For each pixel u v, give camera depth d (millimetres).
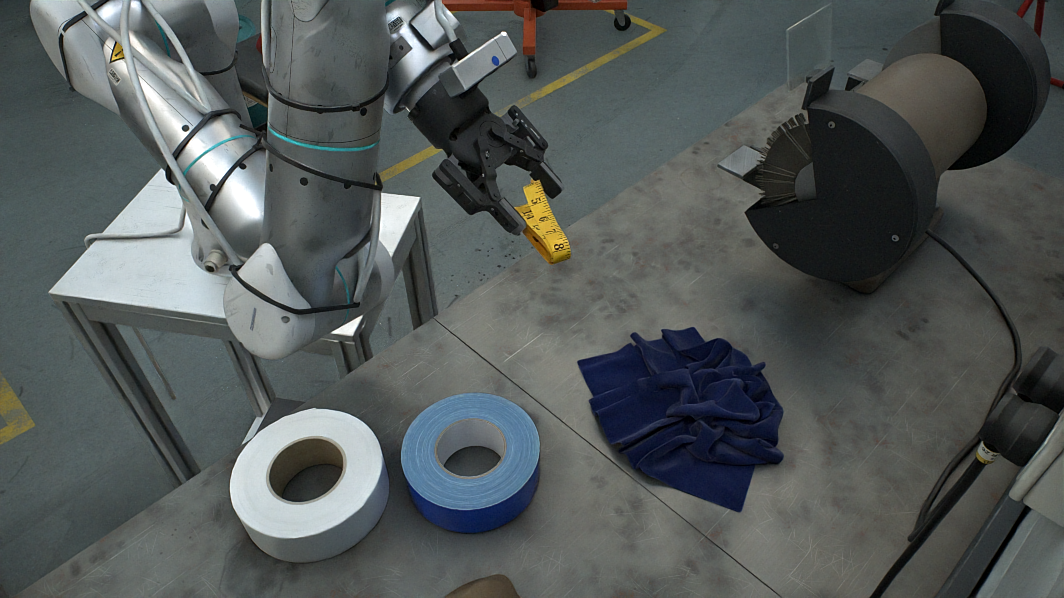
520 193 2614
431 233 2472
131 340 2161
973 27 1010
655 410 916
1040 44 1009
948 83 969
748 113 1381
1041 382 509
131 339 2164
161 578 782
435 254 2401
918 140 846
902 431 897
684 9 3582
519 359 981
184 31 909
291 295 766
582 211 2542
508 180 2666
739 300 1051
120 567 791
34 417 1978
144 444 1915
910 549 610
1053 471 455
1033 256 1106
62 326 2203
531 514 828
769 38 3372
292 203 722
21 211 2577
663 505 833
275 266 755
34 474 1858
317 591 771
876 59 3230
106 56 852
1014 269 1087
